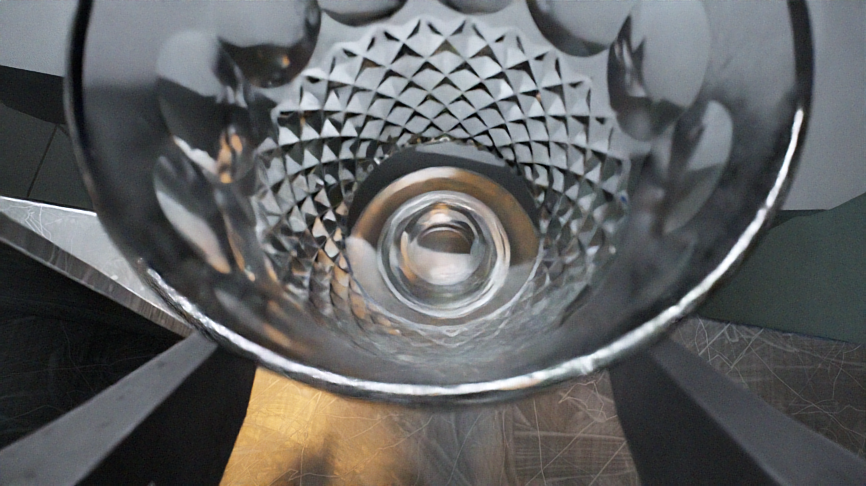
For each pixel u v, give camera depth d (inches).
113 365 9.91
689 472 3.28
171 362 3.50
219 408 3.78
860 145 10.94
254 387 10.25
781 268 49.27
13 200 10.86
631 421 3.97
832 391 11.30
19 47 10.06
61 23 9.93
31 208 10.84
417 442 10.24
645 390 3.74
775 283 48.77
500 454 10.31
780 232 50.34
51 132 21.62
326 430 10.15
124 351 10.00
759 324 47.47
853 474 2.61
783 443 2.82
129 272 10.66
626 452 10.54
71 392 9.71
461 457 10.23
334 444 10.09
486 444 10.34
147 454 3.03
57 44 10.04
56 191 22.57
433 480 10.07
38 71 10.18
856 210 51.83
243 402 4.13
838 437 11.02
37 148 20.98
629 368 3.95
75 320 9.68
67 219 10.85
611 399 10.82
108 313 8.15
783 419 3.00
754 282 48.61
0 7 9.86
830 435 11.02
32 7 9.85
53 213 10.86
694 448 3.22
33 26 9.95
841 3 10.66
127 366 9.92
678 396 3.35
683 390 3.29
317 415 10.21
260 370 10.35
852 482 2.56
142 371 3.40
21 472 2.58
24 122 20.05
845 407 11.22
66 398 9.67
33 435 2.83
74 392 9.71
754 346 11.42
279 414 10.15
